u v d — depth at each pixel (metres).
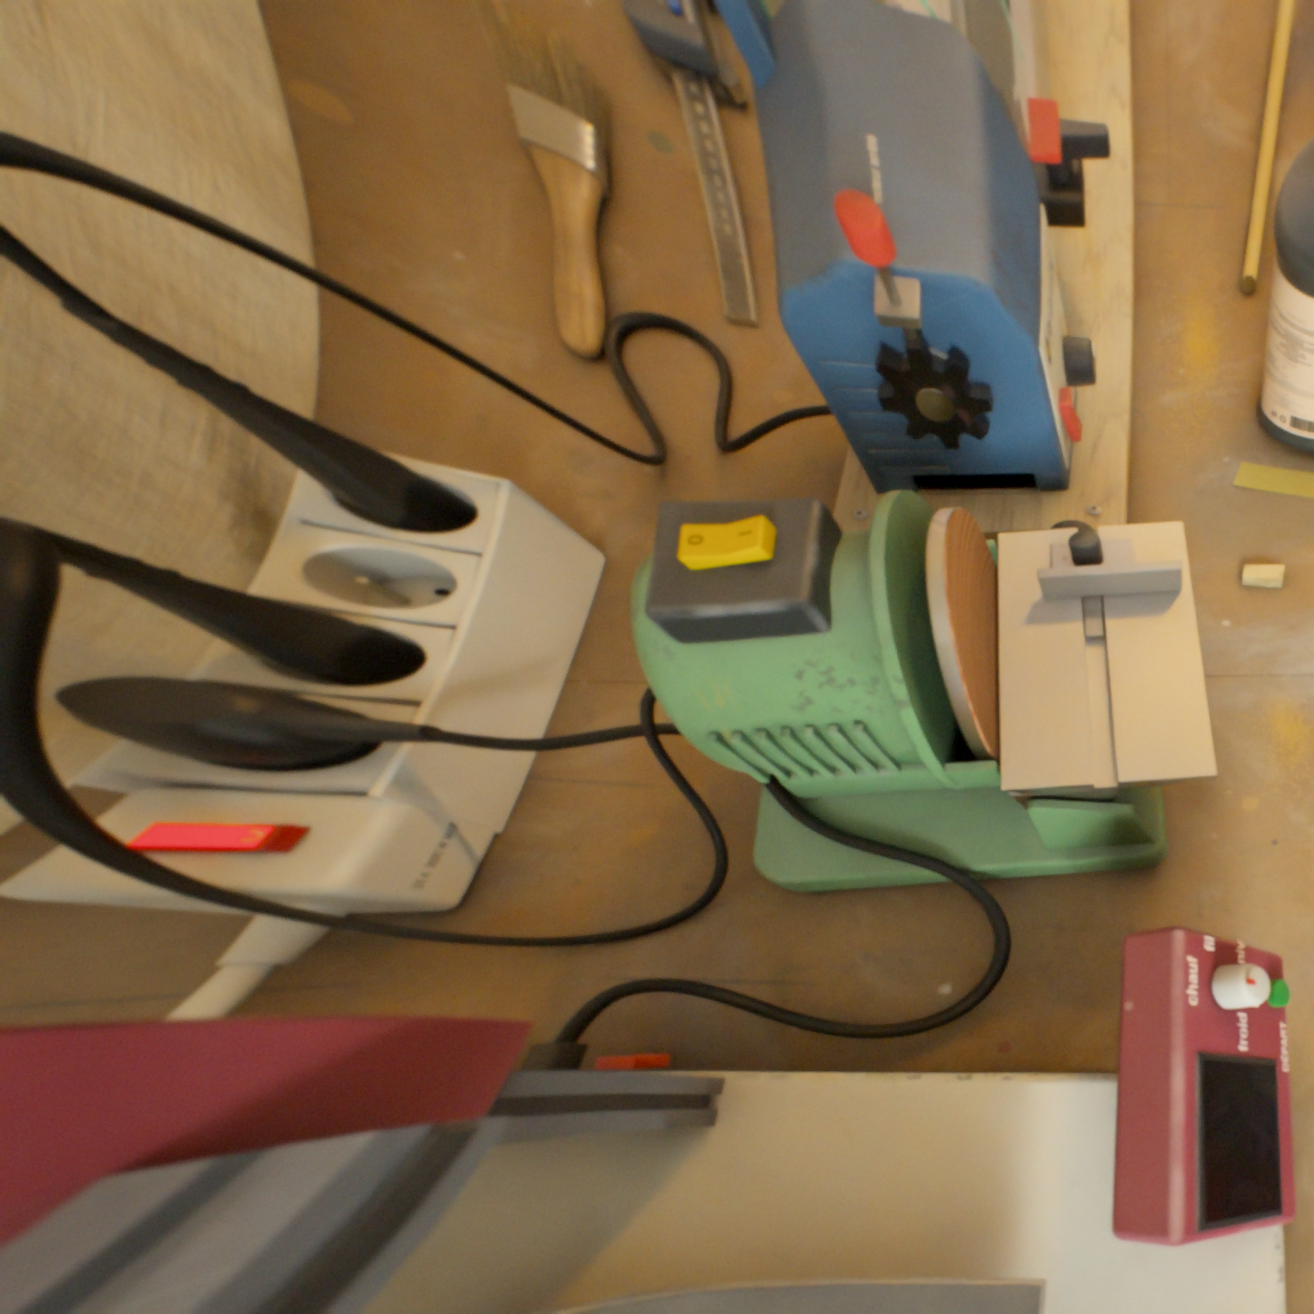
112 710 0.349
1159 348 0.545
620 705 0.435
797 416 0.469
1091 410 0.497
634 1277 0.267
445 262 0.548
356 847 0.358
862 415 0.416
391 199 0.558
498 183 0.570
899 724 0.299
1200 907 0.379
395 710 0.379
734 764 0.318
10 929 0.389
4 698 0.330
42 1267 0.153
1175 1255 0.264
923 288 0.362
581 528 0.486
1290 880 0.383
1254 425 0.513
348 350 0.521
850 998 0.365
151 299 0.491
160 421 0.468
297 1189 0.154
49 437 0.443
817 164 0.378
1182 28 0.627
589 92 0.585
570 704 0.436
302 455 0.402
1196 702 0.323
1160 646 0.335
